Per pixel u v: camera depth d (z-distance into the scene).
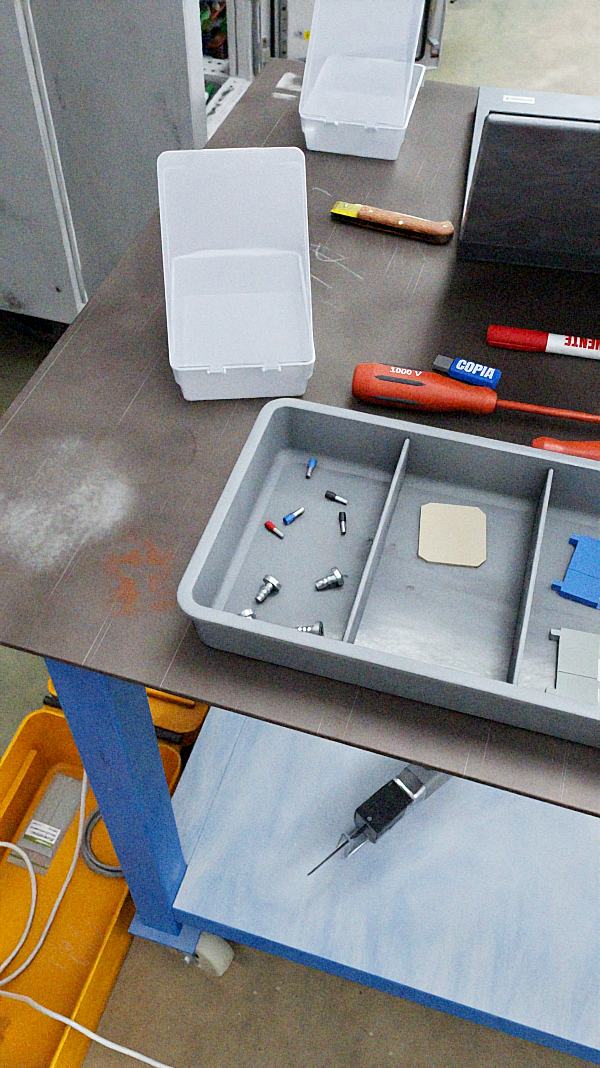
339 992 1.218
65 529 0.594
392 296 0.752
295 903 1.055
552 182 0.587
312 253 0.789
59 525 0.597
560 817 1.120
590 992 0.997
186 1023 1.194
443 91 0.977
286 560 0.574
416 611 0.550
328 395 0.676
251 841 1.100
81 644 0.539
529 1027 0.977
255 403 0.670
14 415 0.661
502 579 0.566
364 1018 1.198
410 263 0.781
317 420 0.605
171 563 0.577
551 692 0.510
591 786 0.485
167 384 0.683
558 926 1.040
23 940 1.247
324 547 0.581
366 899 1.058
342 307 0.742
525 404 0.645
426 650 0.533
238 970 1.234
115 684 0.696
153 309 0.739
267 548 0.580
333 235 0.806
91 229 1.536
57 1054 1.037
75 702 0.717
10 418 0.659
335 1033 1.187
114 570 0.574
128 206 1.341
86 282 1.693
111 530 0.594
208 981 1.226
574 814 1.123
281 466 0.624
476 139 0.871
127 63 1.136
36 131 1.483
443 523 0.591
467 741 0.501
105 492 0.615
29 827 1.343
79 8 1.193
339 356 0.704
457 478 0.605
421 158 0.890
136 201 1.305
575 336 0.699
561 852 1.093
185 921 1.075
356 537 0.586
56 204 1.582
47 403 0.669
